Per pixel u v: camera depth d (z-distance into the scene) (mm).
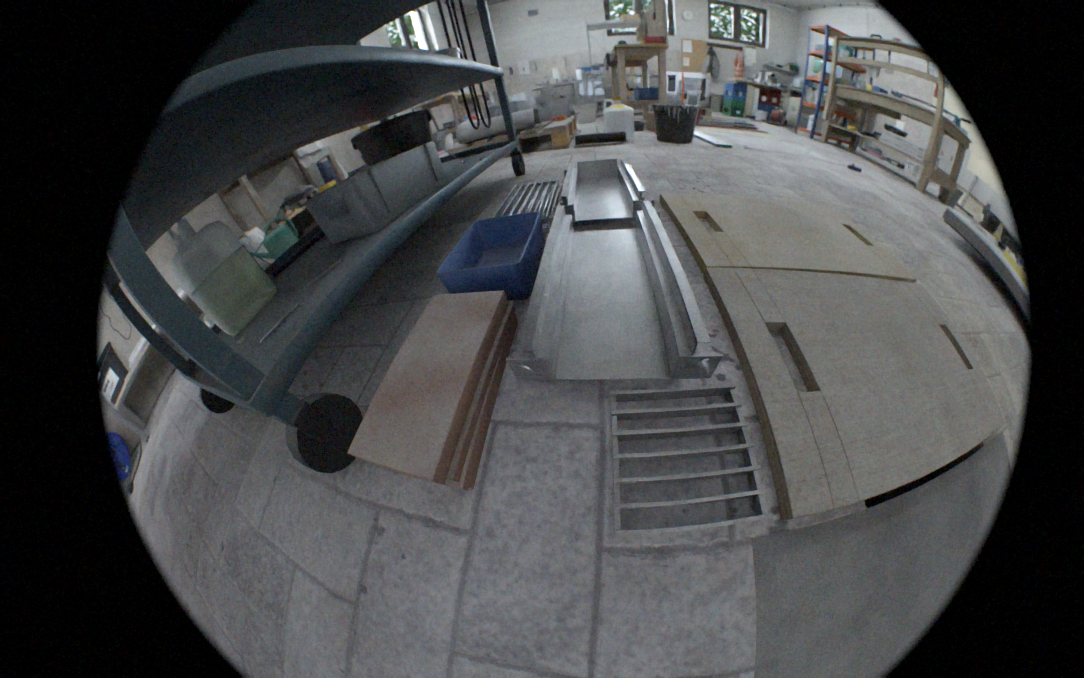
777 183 718
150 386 471
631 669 117
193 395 433
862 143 2259
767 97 3073
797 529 161
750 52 3252
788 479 178
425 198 529
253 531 190
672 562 172
